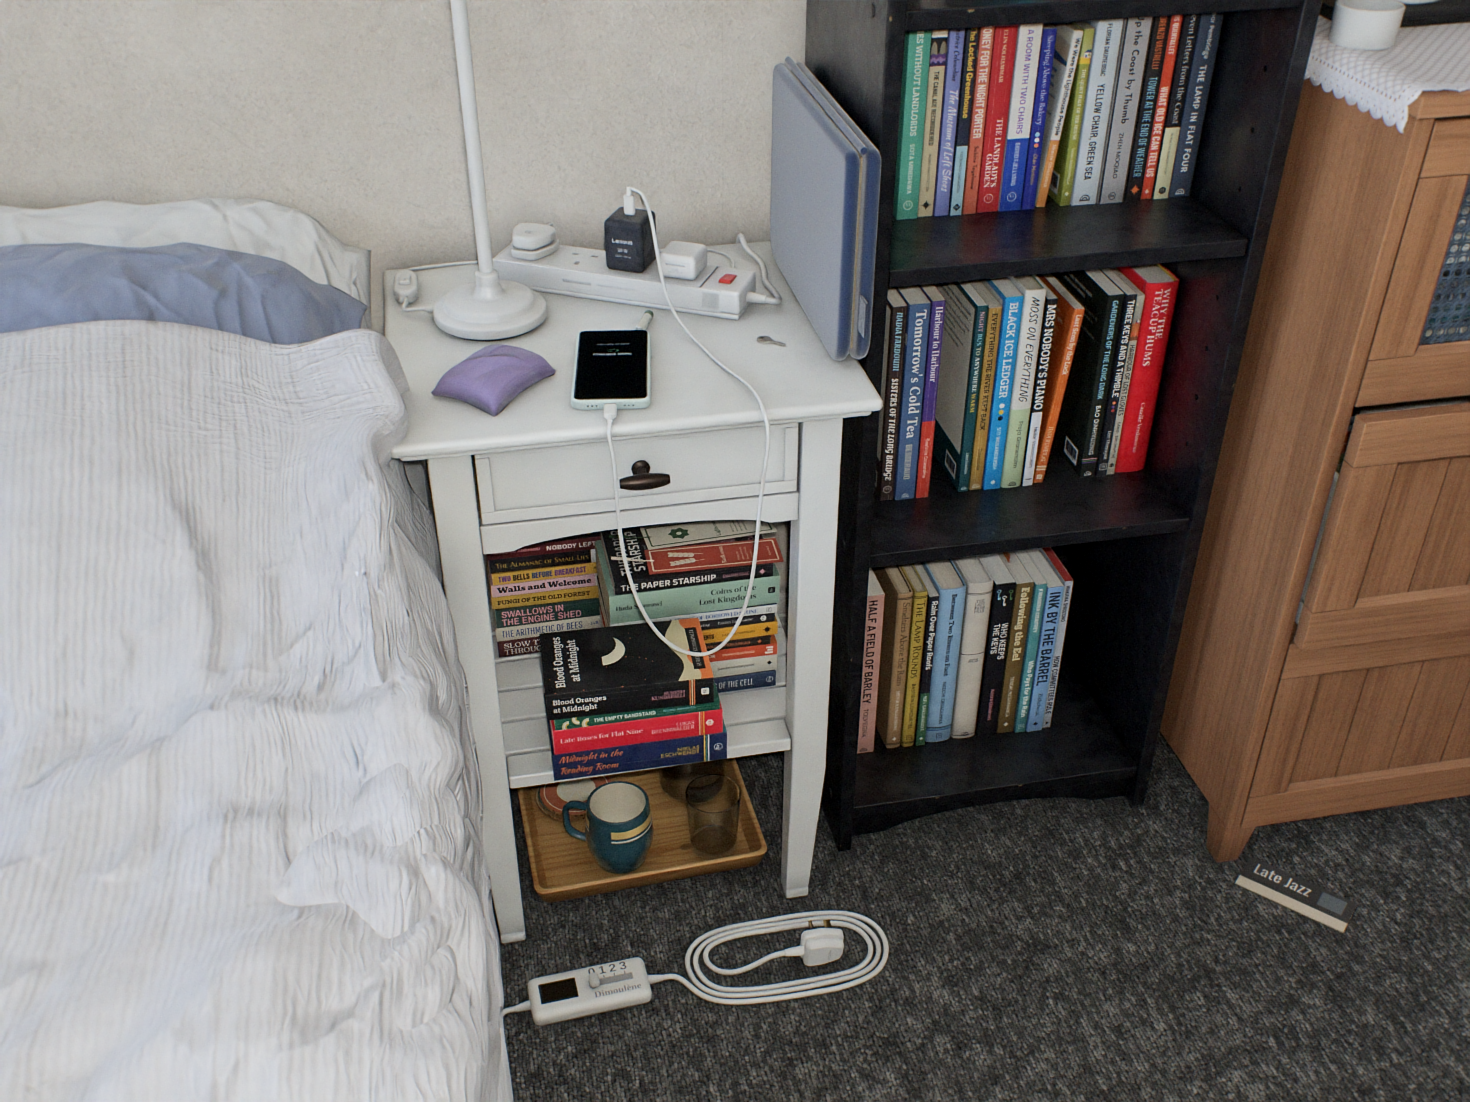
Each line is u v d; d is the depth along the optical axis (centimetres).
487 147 159.2
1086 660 200.9
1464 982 169.4
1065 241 148.1
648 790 193.7
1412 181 135.0
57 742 111.5
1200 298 159.5
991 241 148.1
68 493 117.0
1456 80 133.4
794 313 153.7
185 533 119.9
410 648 115.7
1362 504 152.9
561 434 132.9
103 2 144.0
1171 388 168.2
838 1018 164.5
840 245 136.0
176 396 126.3
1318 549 157.7
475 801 129.7
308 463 127.8
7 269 132.8
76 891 99.6
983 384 164.5
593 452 138.4
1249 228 148.4
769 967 170.4
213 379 128.9
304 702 113.3
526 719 166.7
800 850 174.2
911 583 179.3
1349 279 143.6
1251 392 163.4
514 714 166.8
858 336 141.3
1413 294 142.2
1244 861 184.7
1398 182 134.9
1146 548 179.0
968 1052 160.9
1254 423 163.5
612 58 156.7
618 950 172.4
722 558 162.2
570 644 158.1
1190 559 170.2
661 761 159.1
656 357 145.1
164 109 150.5
